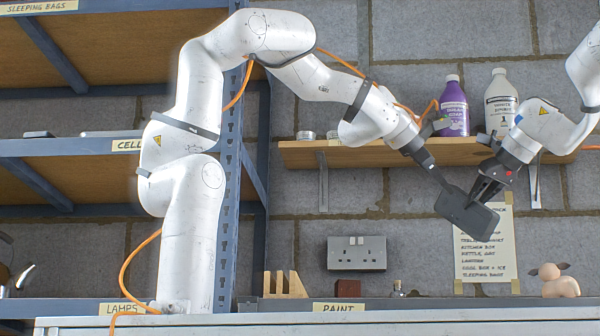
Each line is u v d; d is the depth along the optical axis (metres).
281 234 2.129
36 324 1.246
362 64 2.274
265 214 2.146
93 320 1.227
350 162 2.130
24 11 1.925
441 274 2.042
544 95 2.179
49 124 2.327
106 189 2.099
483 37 2.261
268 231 2.136
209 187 1.402
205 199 1.394
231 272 1.637
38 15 1.918
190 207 1.381
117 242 2.175
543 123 1.667
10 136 2.329
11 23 2.024
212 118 1.461
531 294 1.998
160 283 1.356
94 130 2.303
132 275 2.137
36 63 2.223
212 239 1.390
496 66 2.226
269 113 2.249
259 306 1.608
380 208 2.122
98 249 2.175
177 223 1.375
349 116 1.687
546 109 1.675
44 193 2.062
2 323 1.798
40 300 1.667
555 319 1.085
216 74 1.494
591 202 2.061
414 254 2.068
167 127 1.471
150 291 2.116
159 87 2.317
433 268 2.050
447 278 2.037
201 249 1.365
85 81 2.320
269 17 1.524
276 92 2.277
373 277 2.060
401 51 2.276
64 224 2.212
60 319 1.240
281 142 2.047
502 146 1.804
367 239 2.059
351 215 2.124
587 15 2.248
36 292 2.152
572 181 2.086
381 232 2.099
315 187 2.164
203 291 1.346
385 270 2.042
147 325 1.206
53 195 2.084
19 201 2.212
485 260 2.038
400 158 2.094
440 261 2.054
